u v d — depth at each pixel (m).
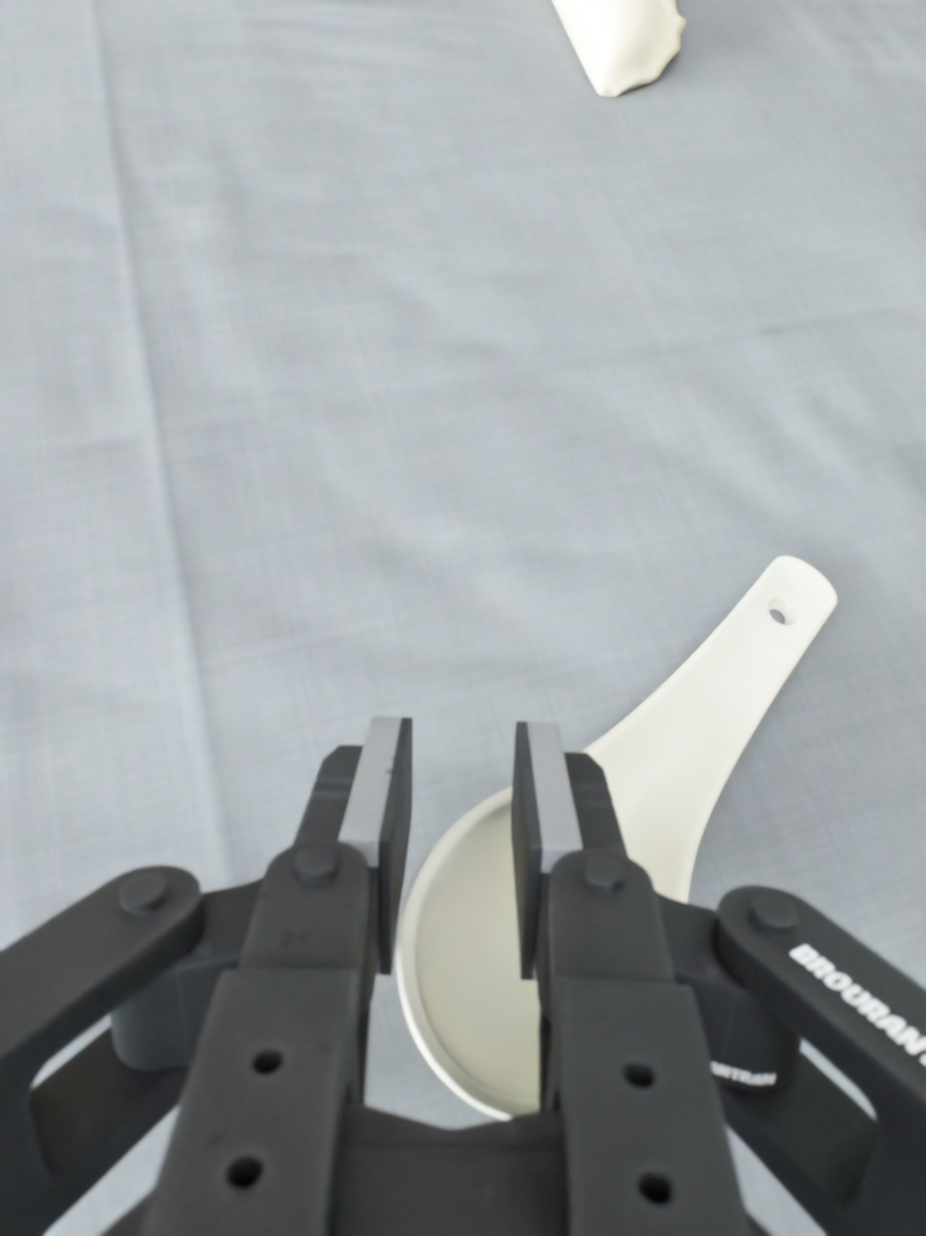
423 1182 0.060
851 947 0.083
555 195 0.236
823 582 0.188
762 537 0.195
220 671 0.170
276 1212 0.052
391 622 0.178
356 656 0.174
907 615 0.189
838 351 0.221
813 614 0.183
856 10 0.291
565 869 0.094
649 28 0.249
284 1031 0.065
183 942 0.085
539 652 0.178
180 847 0.155
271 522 0.185
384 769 0.116
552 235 0.229
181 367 0.200
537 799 0.109
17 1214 0.072
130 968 0.079
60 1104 0.084
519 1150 0.063
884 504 0.202
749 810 0.167
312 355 0.205
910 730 0.178
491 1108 0.101
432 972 0.119
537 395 0.206
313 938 0.082
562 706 0.173
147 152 0.229
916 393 0.218
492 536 0.188
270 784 0.161
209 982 0.086
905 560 0.196
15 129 0.229
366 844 0.100
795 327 0.223
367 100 0.246
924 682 0.183
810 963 0.080
